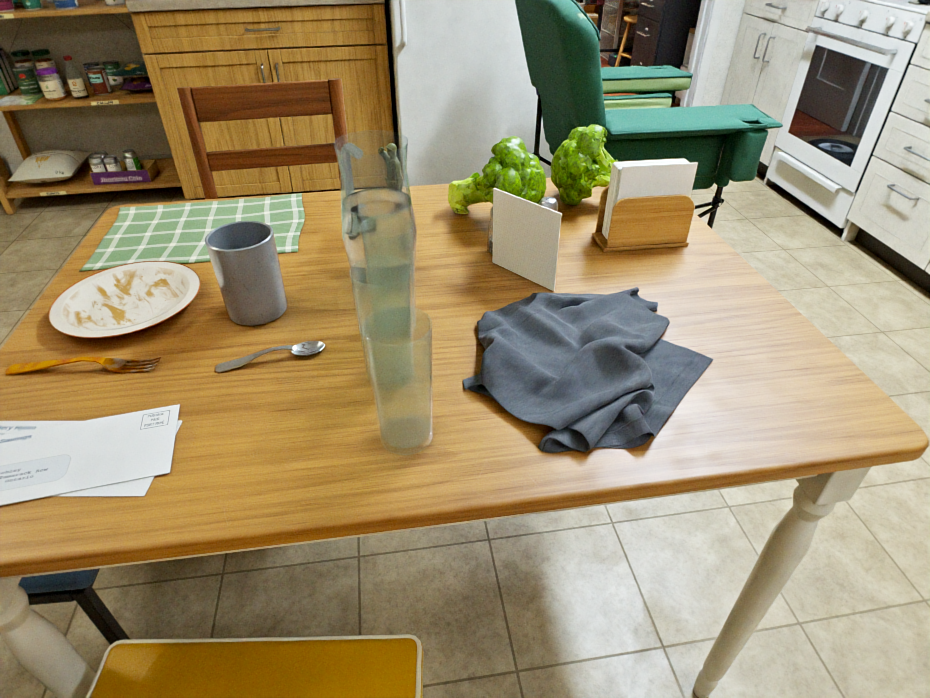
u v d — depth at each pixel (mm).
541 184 986
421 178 2671
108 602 1260
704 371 726
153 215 1079
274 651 721
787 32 2769
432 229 1033
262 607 1254
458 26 2313
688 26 4004
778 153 2881
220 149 2586
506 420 659
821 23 2545
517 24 2340
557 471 601
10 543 532
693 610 1247
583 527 1414
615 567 1329
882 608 1245
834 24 2473
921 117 2123
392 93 2908
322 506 566
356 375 721
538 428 649
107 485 584
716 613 1241
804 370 727
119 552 530
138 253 964
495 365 689
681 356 746
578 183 1041
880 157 2322
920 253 2186
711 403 680
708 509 1454
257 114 1340
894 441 631
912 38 2123
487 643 1194
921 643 1184
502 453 620
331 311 831
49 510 561
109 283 873
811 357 747
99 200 2941
